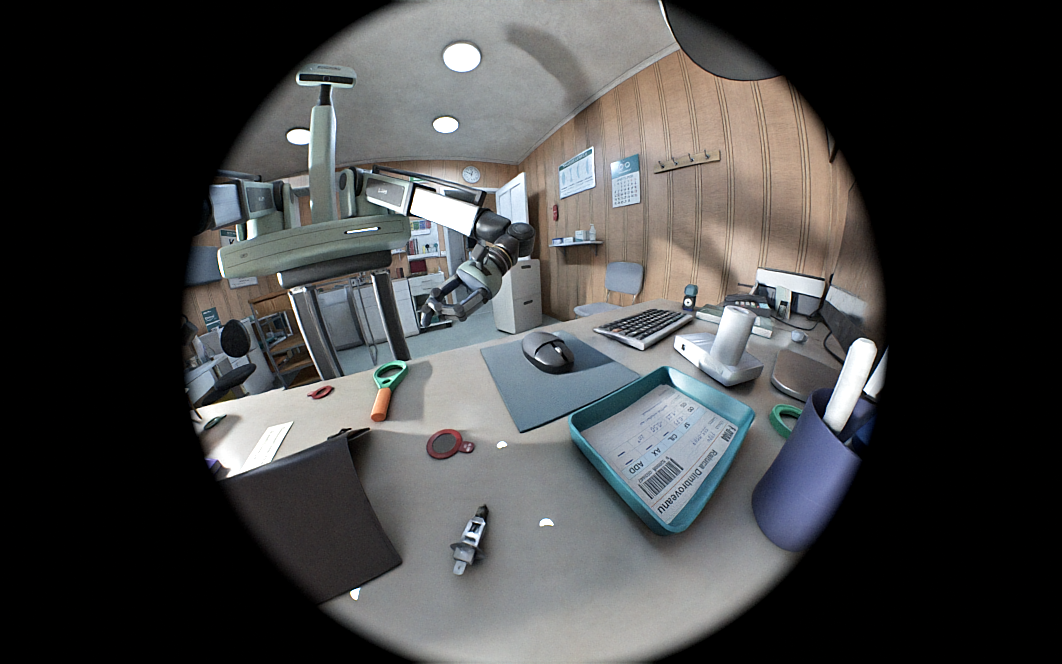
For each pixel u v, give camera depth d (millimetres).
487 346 389
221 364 648
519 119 1678
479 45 686
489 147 2253
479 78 1015
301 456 79
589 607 53
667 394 213
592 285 2124
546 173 2301
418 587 59
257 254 251
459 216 387
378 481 125
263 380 1066
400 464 145
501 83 1107
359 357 1940
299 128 766
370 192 418
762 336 329
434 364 327
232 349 603
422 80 898
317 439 150
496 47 723
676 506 97
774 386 183
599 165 1579
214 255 624
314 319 549
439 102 1215
